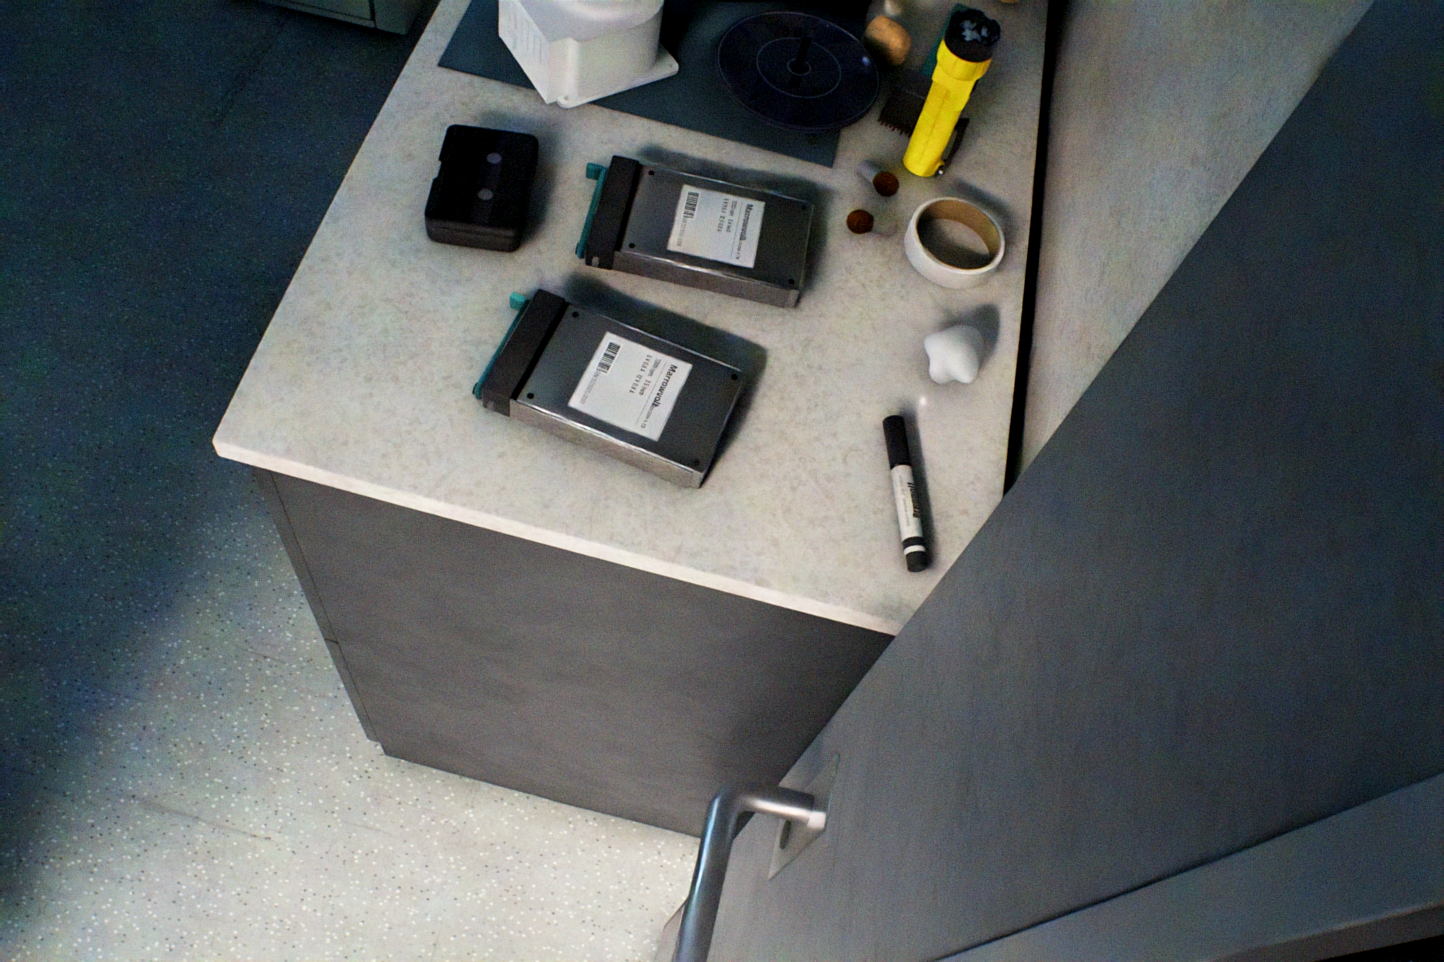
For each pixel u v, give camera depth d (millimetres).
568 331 950
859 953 502
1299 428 244
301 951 1540
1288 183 277
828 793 668
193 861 1569
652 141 1094
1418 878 167
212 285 1993
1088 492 372
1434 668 179
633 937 1620
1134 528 325
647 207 1022
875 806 551
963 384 1021
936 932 403
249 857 1584
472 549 970
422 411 927
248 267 2021
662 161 1084
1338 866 188
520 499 906
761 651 1027
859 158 1125
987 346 1044
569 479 920
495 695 1306
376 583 1086
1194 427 301
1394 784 181
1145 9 969
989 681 425
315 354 936
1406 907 168
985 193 1131
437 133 1060
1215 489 279
